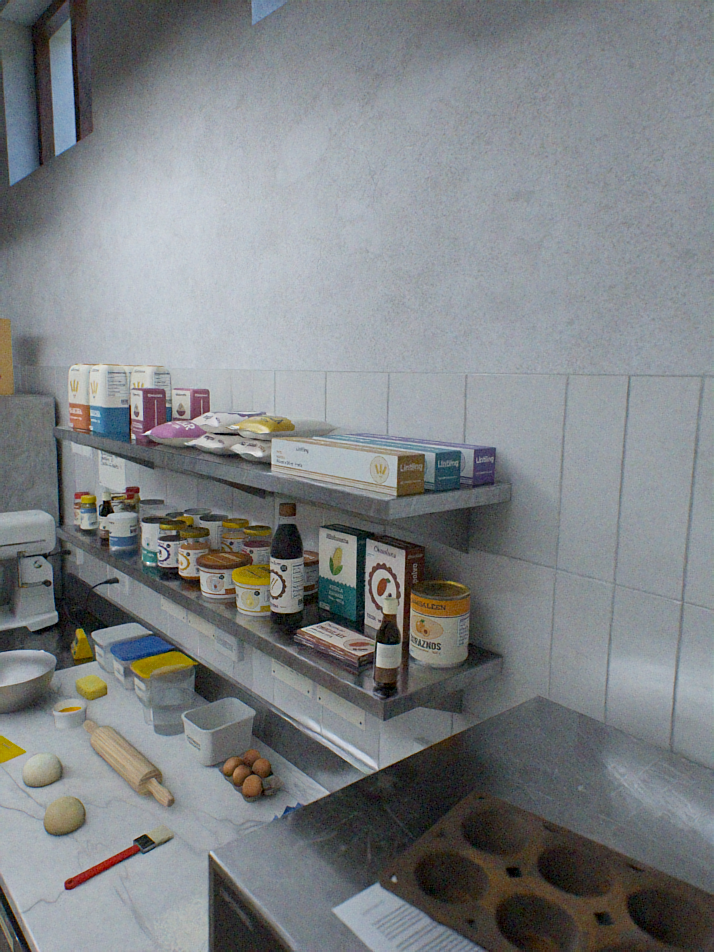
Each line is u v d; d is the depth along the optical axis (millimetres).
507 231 1135
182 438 1553
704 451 922
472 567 1242
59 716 1831
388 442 1197
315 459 1144
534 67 1076
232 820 1477
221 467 1331
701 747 957
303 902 655
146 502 2108
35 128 3172
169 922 1206
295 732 1674
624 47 969
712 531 922
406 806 801
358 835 749
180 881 1302
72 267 2636
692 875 705
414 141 1274
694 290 920
